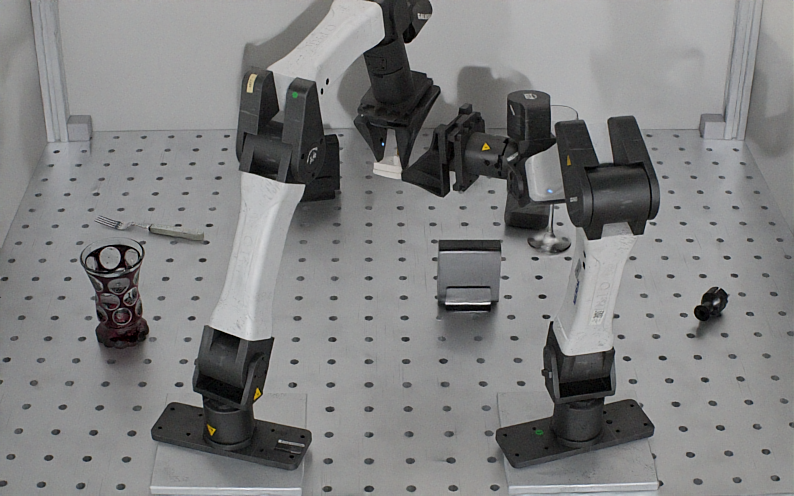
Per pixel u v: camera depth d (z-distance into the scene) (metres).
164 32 2.293
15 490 1.580
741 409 1.728
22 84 2.175
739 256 2.051
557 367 1.601
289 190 1.558
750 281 1.990
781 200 2.163
